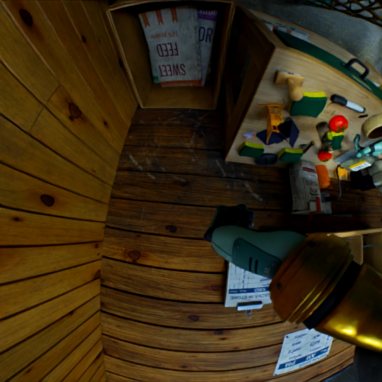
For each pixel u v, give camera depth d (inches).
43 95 7.73
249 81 13.43
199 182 24.20
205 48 19.51
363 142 11.95
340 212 22.98
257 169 25.06
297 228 22.04
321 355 13.29
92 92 14.34
